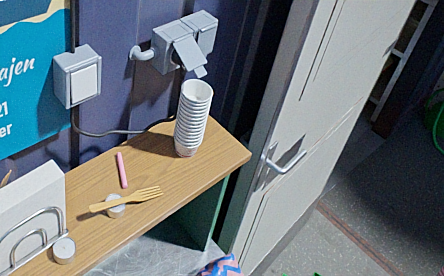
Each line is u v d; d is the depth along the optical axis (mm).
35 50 675
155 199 825
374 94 3037
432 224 2469
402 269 2243
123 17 766
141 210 804
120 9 752
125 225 778
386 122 2895
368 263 2250
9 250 676
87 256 728
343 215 2456
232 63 1132
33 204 661
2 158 746
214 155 920
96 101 834
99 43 761
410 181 2691
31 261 713
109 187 835
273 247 1972
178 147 896
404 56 2722
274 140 1161
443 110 2953
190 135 863
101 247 743
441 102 2983
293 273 2170
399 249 2329
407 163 2802
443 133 2987
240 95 1234
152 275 1069
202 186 858
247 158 931
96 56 717
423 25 2581
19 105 710
